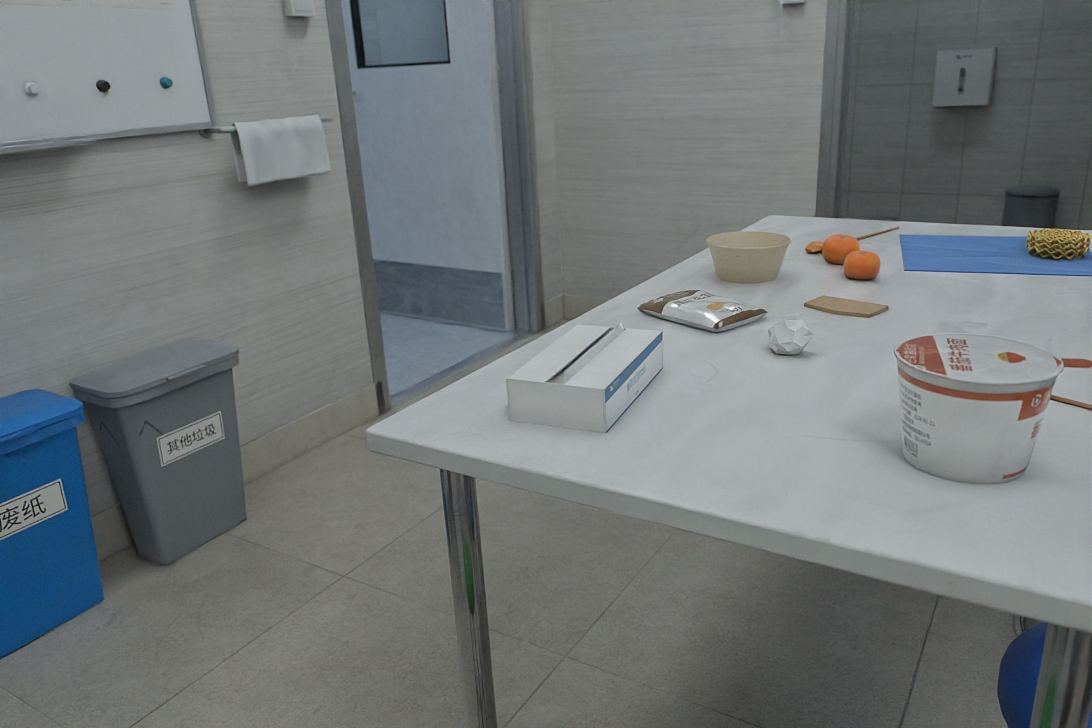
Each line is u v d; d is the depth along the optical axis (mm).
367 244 2714
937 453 750
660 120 3317
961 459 738
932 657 1606
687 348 1130
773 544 697
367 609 1835
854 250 1511
